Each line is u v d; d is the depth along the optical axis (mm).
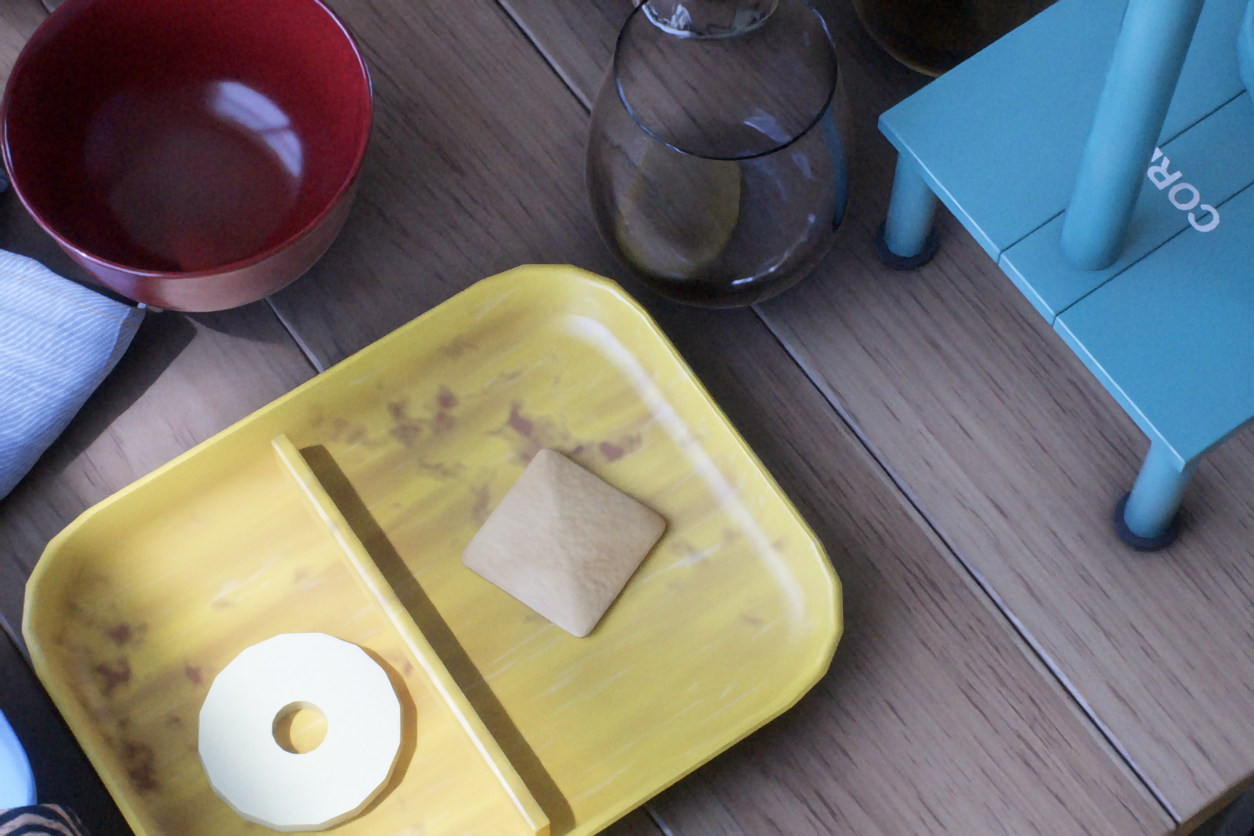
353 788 883
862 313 967
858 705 908
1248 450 946
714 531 929
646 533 924
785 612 916
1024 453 945
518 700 904
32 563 927
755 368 958
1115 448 946
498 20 1016
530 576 917
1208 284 879
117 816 891
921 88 1005
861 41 1013
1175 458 857
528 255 976
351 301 968
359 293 969
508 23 1016
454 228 980
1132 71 778
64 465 942
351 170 902
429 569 922
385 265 974
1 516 934
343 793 882
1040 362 960
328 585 920
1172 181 894
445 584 920
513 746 897
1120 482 941
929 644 917
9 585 924
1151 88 783
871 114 1001
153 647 911
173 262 954
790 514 910
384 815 887
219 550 925
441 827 886
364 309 967
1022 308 968
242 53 967
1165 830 891
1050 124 903
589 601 914
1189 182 894
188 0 949
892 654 915
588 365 954
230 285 903
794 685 887
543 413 946
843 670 913
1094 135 820
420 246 977
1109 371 866
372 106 912
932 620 920
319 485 915
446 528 929
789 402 953
